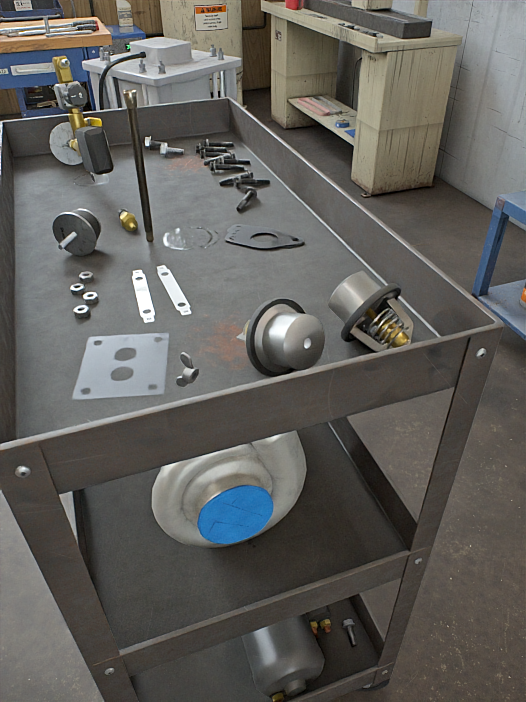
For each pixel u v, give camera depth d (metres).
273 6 3.650
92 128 0.911
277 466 0.772
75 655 1.225
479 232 2.793
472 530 1.457
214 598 0.793
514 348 2.055
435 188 3.239
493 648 1.224
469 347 0.543
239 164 1.091
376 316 0.609
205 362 0.613
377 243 0.735
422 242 2.717
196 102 1.198
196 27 4.043
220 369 0.603
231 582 0.812
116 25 4.309
